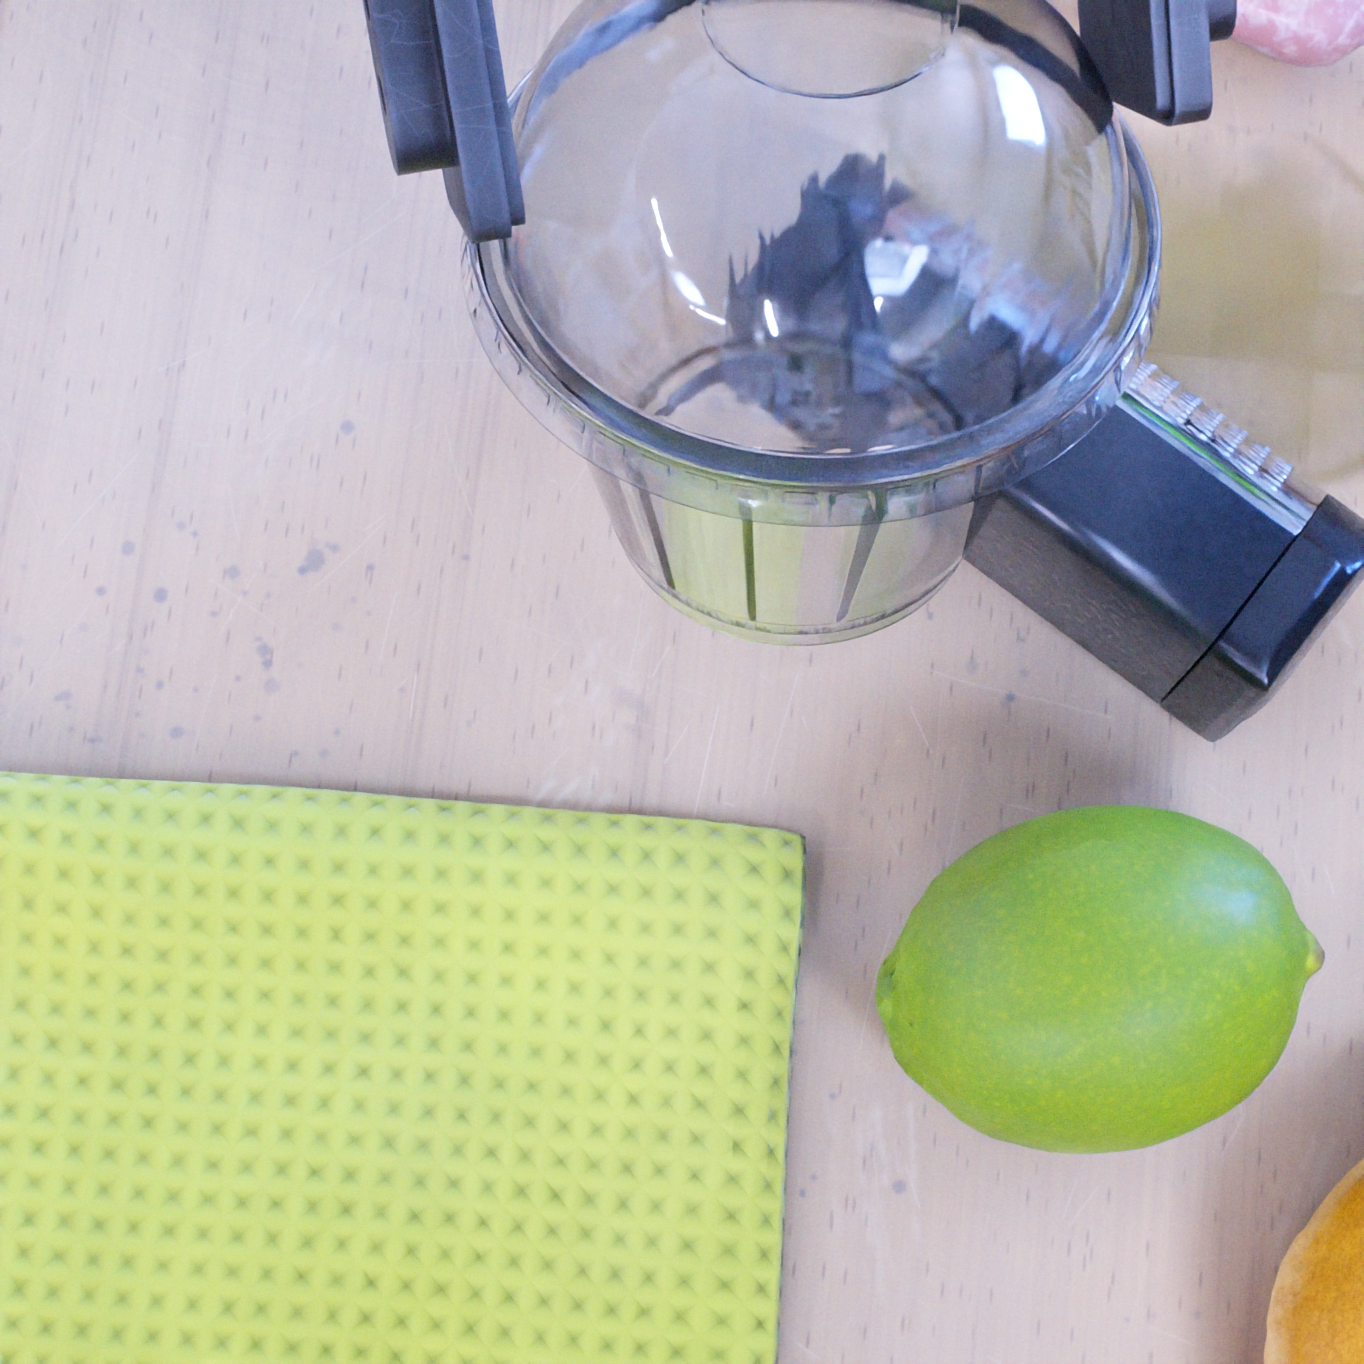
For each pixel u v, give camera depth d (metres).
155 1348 0.462
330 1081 0.474
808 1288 0.473
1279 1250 0.477
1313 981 0.489
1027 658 0.502
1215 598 0.454
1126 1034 0.426
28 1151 0.469
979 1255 0.475
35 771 0.491
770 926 0.478
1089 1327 0.473
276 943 0.476
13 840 0.475
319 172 0.521
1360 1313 0.440
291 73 0.526
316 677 0.497
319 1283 0.466
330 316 0.514
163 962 0.475
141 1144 0.470
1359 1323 0.440
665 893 0.478
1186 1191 0.479
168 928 0.475
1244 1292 0.475
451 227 0.519
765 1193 0.471
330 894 0.476
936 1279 0.474
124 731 0.494
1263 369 0.517
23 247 0.516
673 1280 0.466
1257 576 0.455
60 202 0.518
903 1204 0.477
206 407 0.509
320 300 0.515
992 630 0.503
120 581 0.500
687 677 0.499
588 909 0.477
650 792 0.494
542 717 0.496
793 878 0.482
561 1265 0.467
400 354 0.512
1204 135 0.528
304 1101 0.473
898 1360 0.471
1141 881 0.430
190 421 0.508
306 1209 0.468
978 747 0.497
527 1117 0.474
